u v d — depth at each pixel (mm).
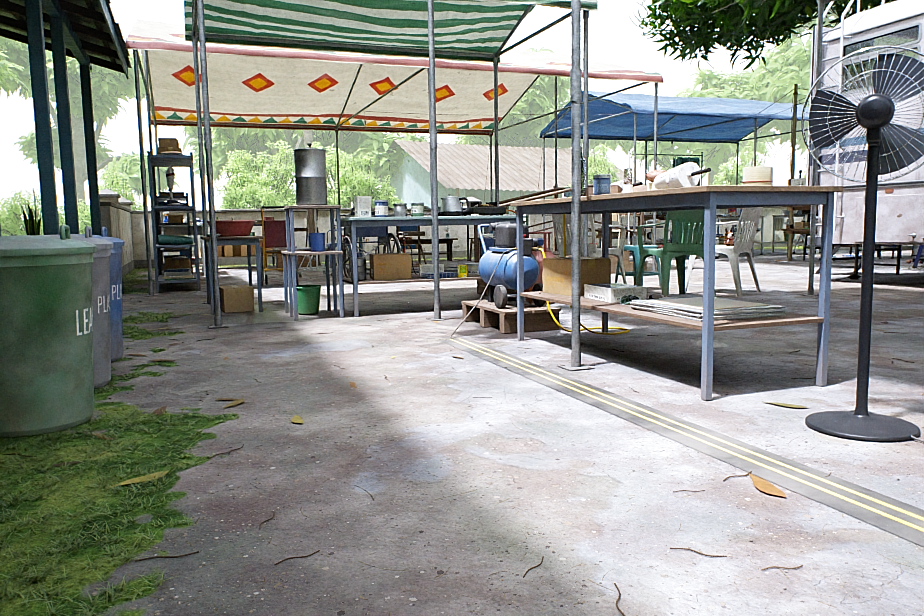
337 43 6992
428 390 3011
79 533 1620
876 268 10044
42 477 2017
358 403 2807
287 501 1808
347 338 4474
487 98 13352
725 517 1662
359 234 9039
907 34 8170
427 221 5688
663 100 14279
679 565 1434
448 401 2815
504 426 2451
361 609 1289
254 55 7844
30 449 2282
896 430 2242
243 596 1343
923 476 1906
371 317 5510
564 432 2368
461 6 6626
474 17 6843
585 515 1688
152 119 12703
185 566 1467
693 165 2895
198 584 1391
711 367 2738
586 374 3280
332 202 16528
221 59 11001
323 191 5404
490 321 4856
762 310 2971
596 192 3445
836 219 7754
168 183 8168
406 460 2110
